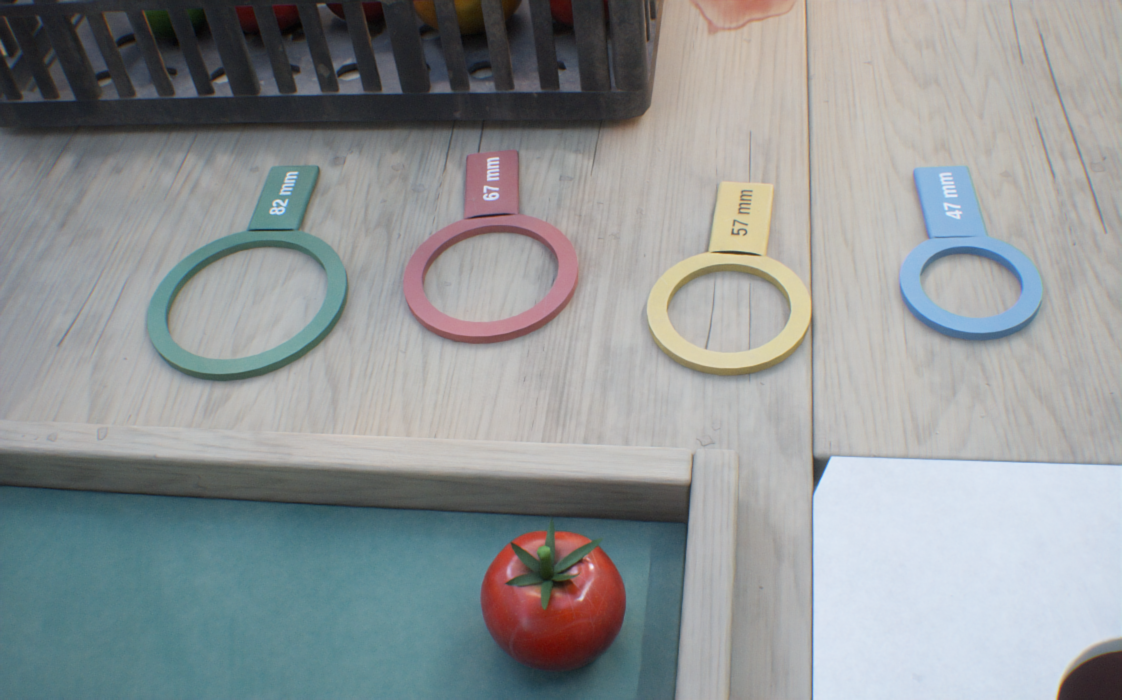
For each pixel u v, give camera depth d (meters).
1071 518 0.479
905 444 0.511
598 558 0.438
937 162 0.628
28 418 0.570
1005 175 0.616
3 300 0.628
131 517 0.517
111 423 0.563
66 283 0.631
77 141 0.716
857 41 0.705
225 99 0.686
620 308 0.580
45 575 0.501
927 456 0.506
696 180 0.636
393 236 0.630
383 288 0.605
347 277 0.613
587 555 0.436
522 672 0.452
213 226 0.650
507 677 0.451
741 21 0.729
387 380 0.564
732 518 0.460
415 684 0.453
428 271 0.610
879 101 0.666
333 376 0.569
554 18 0.714
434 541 0.495
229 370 0.571
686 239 0.607
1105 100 0.650
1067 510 0.481
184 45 0.664
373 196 0.653
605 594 0.430
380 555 0.493
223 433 0.512
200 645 0.472
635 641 0.456
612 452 0.486
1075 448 0.501
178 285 0.616
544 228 0.615
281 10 0.730
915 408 0.523
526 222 0.619
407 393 0.557
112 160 0.699
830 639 0.455
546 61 0.644
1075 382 0.524
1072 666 0.441
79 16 0.795
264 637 0.472
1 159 0.713
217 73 0.742
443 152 0.672
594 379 0.552
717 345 0.558
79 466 0.519
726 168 0.640
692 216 0.618
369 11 0.732
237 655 0.468
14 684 0.467
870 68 0.687
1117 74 0.664
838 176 0.628
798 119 0.662
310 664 0.462
